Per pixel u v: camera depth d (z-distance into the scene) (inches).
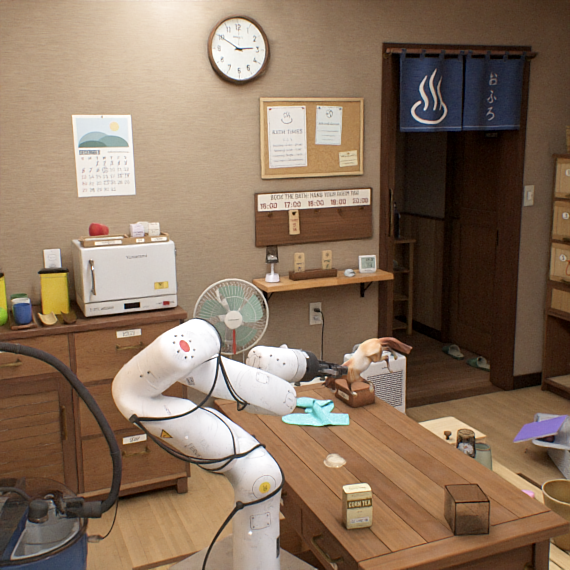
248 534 54.45
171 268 121.02
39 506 92.76
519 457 139.38
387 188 151.83
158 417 50.12
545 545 63.99
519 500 66.60
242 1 133.20
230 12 132.68
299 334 150.00
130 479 122.48
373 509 65.21
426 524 62.70
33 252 126.41
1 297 118.11
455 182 204.53
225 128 136.05
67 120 124.84
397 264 223.16
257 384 58.54
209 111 134.29
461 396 171.35
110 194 129.77
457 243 206.11
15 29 119.38
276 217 142.63
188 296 138.96
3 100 120.46
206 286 140.05
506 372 173.67
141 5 126.39
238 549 55.26
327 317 151.93
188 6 129.54
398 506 65.70
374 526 62.44
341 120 144.77
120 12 125.23
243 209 140.29
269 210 141.76
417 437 80.29
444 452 76.50
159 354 49.87
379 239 153.41
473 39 154.04
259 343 146.72
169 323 120.34
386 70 146.87
